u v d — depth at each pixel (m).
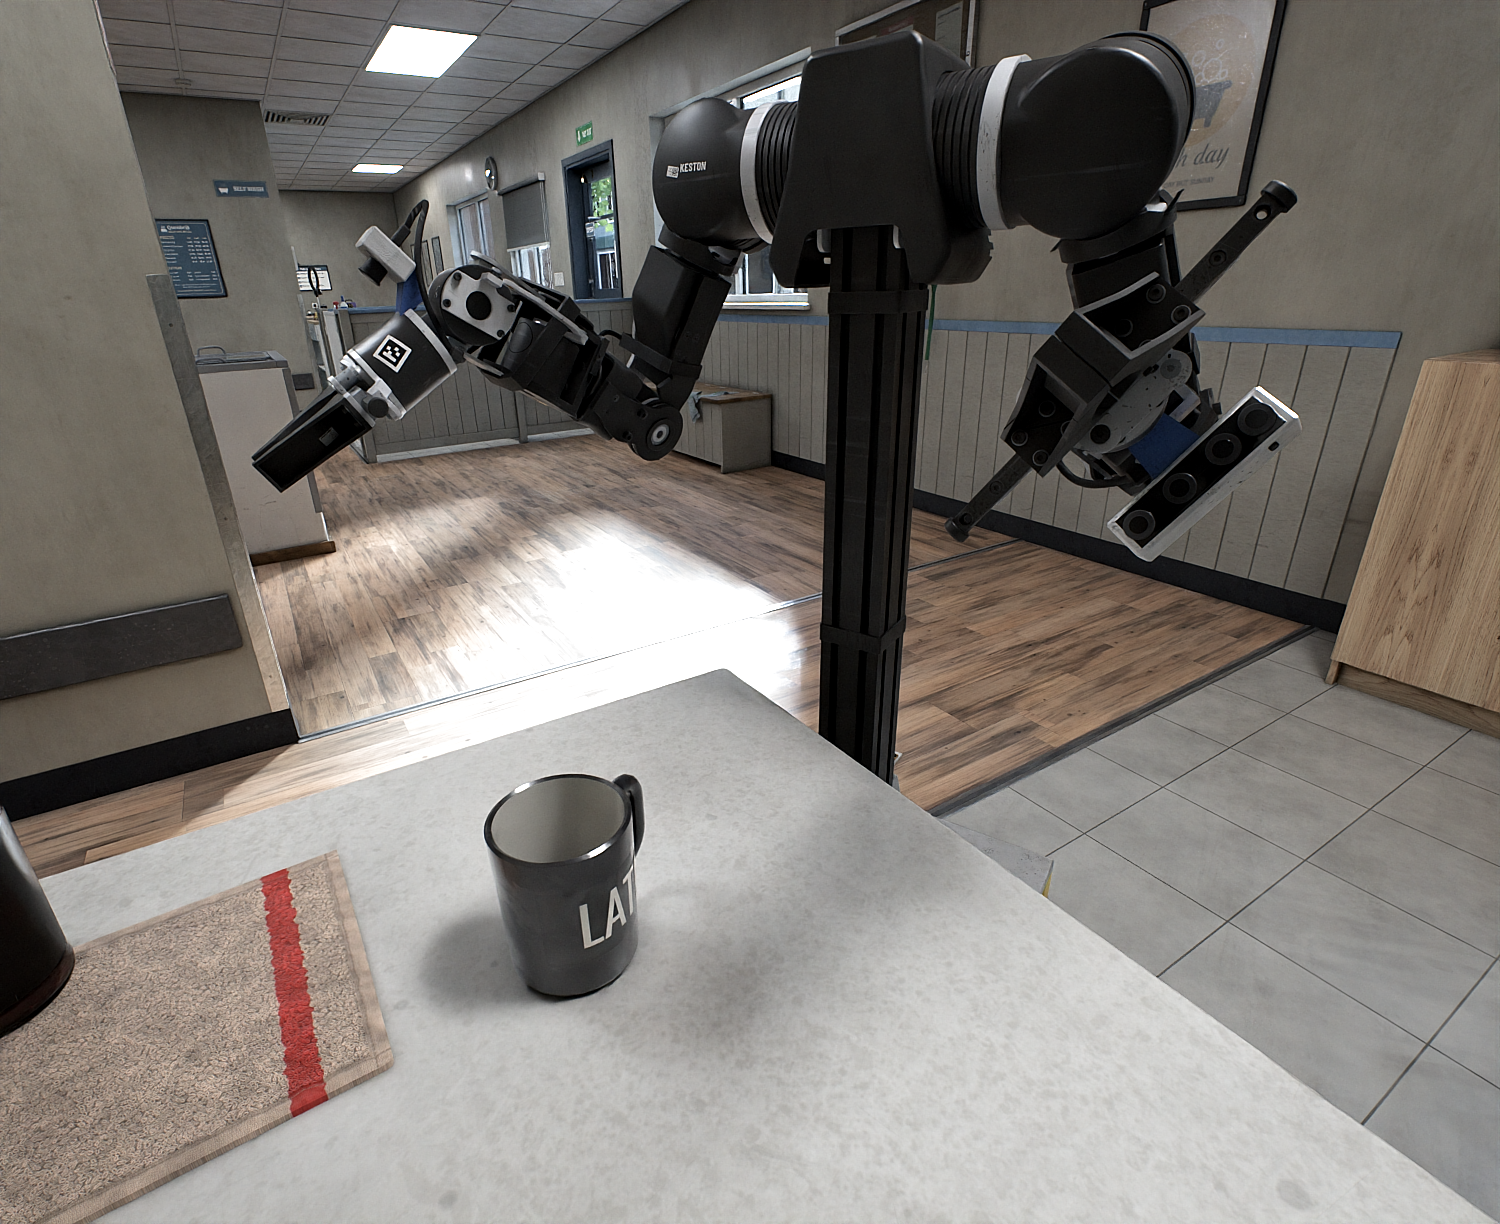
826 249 0.602
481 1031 0.401
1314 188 2.312
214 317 7.064
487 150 8.464
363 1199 0.328
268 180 6.953
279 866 0.523
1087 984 0.417
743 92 4.686
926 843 0.525
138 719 1.885
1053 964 0.429
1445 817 1.669
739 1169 0.335
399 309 0.561
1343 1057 1.169
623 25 5.160
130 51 5.320
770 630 2.680
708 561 3.367
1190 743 1.961
